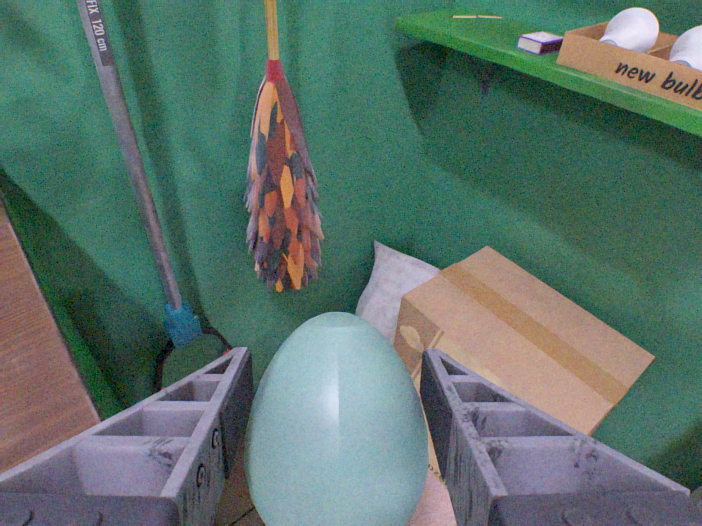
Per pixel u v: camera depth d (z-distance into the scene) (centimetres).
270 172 58.5
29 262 31.1
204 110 57.8
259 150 57.0
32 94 44.4
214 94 57.5
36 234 52.0
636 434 84.9
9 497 7.6
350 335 13.1
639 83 48.0
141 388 77.1
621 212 70.2
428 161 97.7
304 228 65.1
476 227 94.9
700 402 72.5
